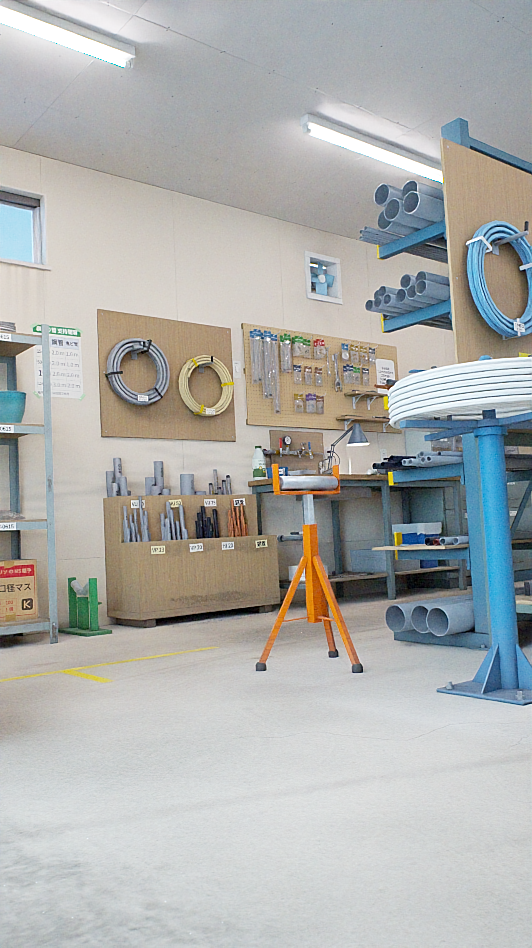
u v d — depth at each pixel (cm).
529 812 136.3
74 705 244.2
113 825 140.0
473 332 308.3
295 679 268.9
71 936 101.3
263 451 554.8
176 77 398.0
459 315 303.7
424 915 102.2
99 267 488.7
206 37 367.2
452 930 98.1
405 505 633.1
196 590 463.8
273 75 400.4
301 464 571.9
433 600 344.2
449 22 365.0
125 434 487.6
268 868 118.9
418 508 634.5
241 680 272.0
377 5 350.6
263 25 360.5
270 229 578.4
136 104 420.9
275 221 582.1
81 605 434.9
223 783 160.5
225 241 551.5
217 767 171.7
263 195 542.4
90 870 121.3
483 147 335.9
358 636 367.5
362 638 360.3
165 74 394.9
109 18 350.4
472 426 236.8
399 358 653.2
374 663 292.7
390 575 541.8
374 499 620.0
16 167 461.0
